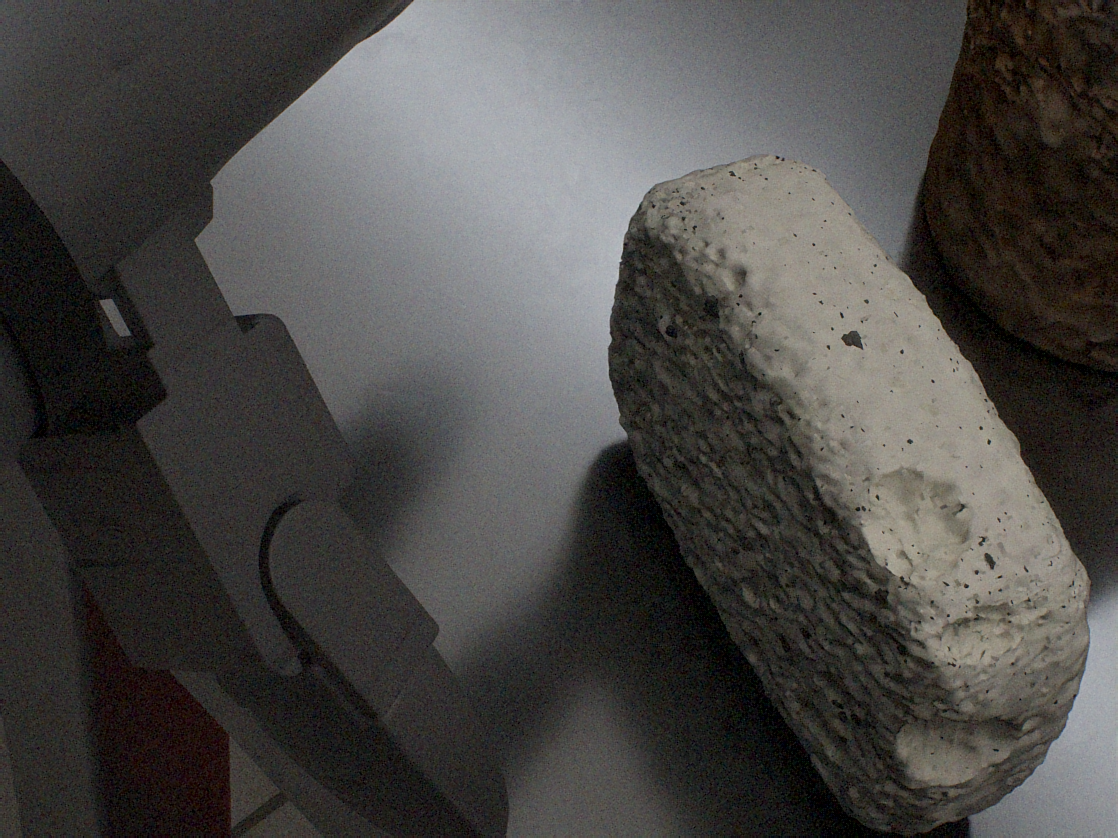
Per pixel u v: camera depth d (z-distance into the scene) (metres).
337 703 0.313
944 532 0.356
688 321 0.386
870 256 0.375
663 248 0.386
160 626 0.310
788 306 0.369
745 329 0.371
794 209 0.380
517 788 0.400
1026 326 0.451
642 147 0.473
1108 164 0.413
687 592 0.422
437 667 0.322
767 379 0.367
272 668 0.301
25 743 0.635
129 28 0.263
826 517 0.364
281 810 1.382
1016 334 0.454
